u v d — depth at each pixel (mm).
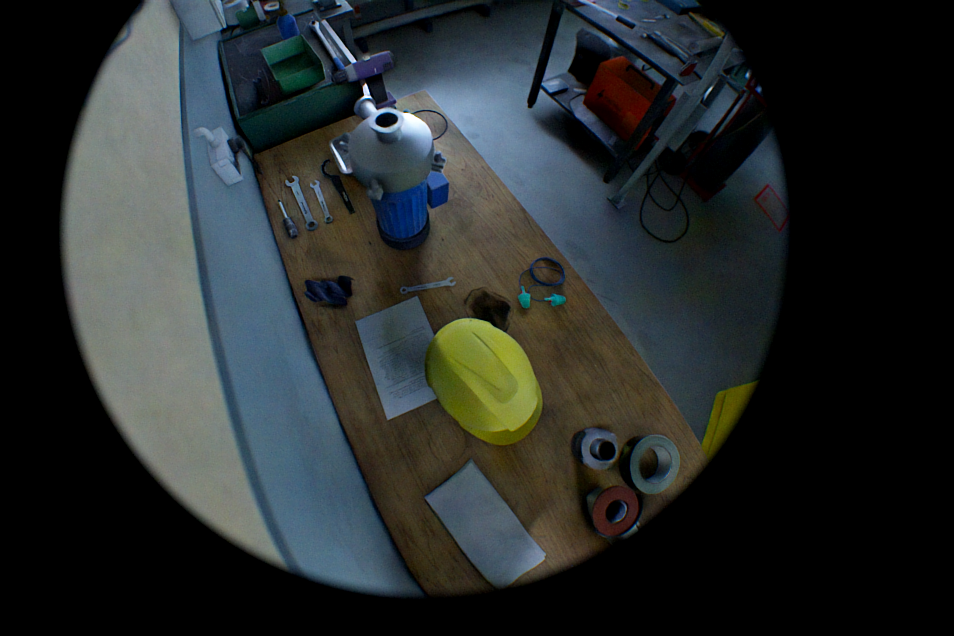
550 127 2290
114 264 251
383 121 597
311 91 1062
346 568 346
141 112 410
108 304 224
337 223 924
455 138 1078
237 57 1221
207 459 250
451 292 813
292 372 571
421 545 552
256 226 792
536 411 663
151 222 342
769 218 1866
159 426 216
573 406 673
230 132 943
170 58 620
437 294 811
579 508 571
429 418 674
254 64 1184
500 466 622
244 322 476
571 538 541
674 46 1377
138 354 235
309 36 1267
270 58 1155
